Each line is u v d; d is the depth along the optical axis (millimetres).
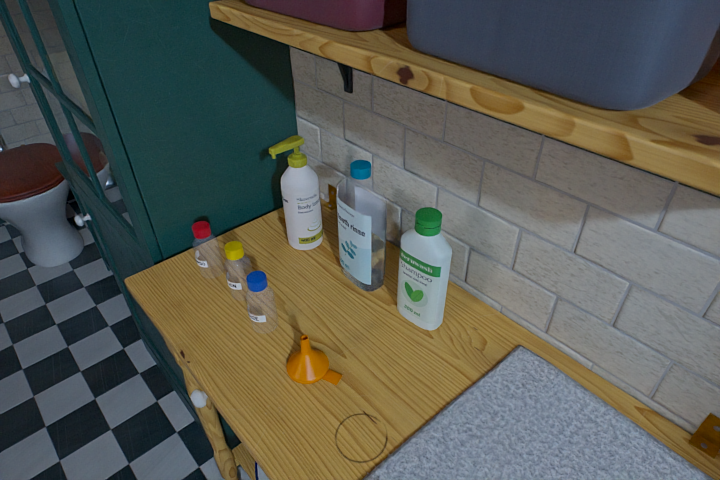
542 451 558
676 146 307
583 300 626
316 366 646
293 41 563
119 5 666
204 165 873
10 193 1782
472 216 714
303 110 937
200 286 802
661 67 319
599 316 618
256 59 847
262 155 951
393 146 781
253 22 610
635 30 310
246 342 705
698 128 328
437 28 434
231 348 696
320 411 613
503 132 609
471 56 418
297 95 930
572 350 679
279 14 612
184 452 1440
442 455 555
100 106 711
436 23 432
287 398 628
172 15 719
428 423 593
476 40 407
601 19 321
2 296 1987
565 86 361
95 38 665
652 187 500
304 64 871
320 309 757
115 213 1021
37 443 1467
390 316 744
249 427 596
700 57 347
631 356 607
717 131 324
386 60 463
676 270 518
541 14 352
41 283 2049
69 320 1876
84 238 2304
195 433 1490
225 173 911
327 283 806
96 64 682
